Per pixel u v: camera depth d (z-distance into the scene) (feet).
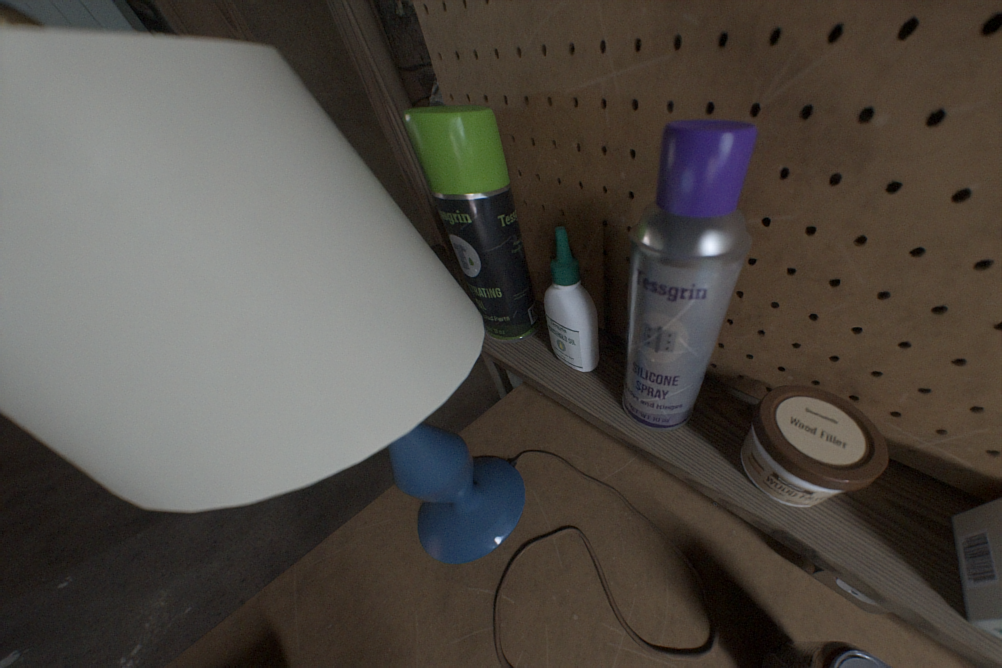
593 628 0.995
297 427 0.396
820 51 0.424
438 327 0.529
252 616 1.023
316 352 0.383
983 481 0.633
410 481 0.867
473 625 1.002
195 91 0.281
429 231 1.800
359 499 4.205
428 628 0.997
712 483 0.699
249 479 0.397
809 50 0.429
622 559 1.135
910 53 0.382
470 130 0.651
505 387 2.796
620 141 0.663
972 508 0.655
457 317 0.584
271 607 1.040
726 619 1.009
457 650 0.959
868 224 0.501
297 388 0.380
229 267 0.314
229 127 0.300
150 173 0.267
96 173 0.250
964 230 0.443
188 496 0.391
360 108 3.439
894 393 0.635
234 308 0.324
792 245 0.585
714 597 1.051
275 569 3.614
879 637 0.974
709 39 0.483
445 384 0.539
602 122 0.662
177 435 0.345
